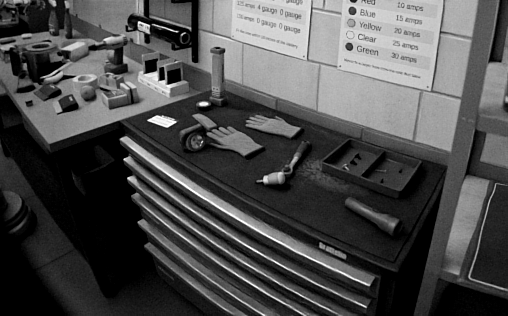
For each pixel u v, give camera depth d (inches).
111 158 65.07
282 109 55.50
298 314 31.42
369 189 37.99
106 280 44.26
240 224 31.95
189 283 40.44
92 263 42.04
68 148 39.47
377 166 42.63
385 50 46.72
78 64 62.20
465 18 42.35
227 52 58.65
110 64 62.57
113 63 62.99
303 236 30.26
